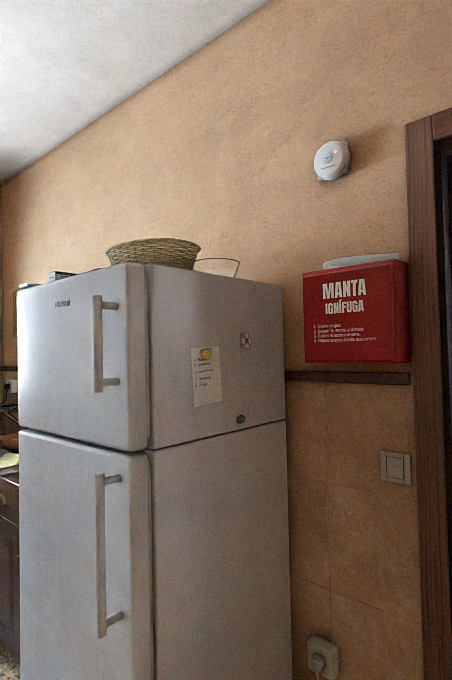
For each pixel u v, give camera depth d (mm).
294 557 1416
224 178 1631
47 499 1187
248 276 1551
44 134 2369
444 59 1121
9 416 2932
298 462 1407
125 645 943
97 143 2219
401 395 1189
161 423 999
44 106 2103
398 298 1110
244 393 1228
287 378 1424
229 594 1152
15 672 1903
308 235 1387
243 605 1193
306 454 1388
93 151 2244
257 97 1528
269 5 1495
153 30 1623
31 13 1530
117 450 1007
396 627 1195
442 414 1109
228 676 1138
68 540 1110
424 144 1139
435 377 1117
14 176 2897
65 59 1771
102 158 2187
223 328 1171
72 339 1102
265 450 1292
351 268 1186
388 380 1202
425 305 1135
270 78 1491
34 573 1237
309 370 1382
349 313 1176
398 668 1191
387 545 1212
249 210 1549
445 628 1099
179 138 1801
